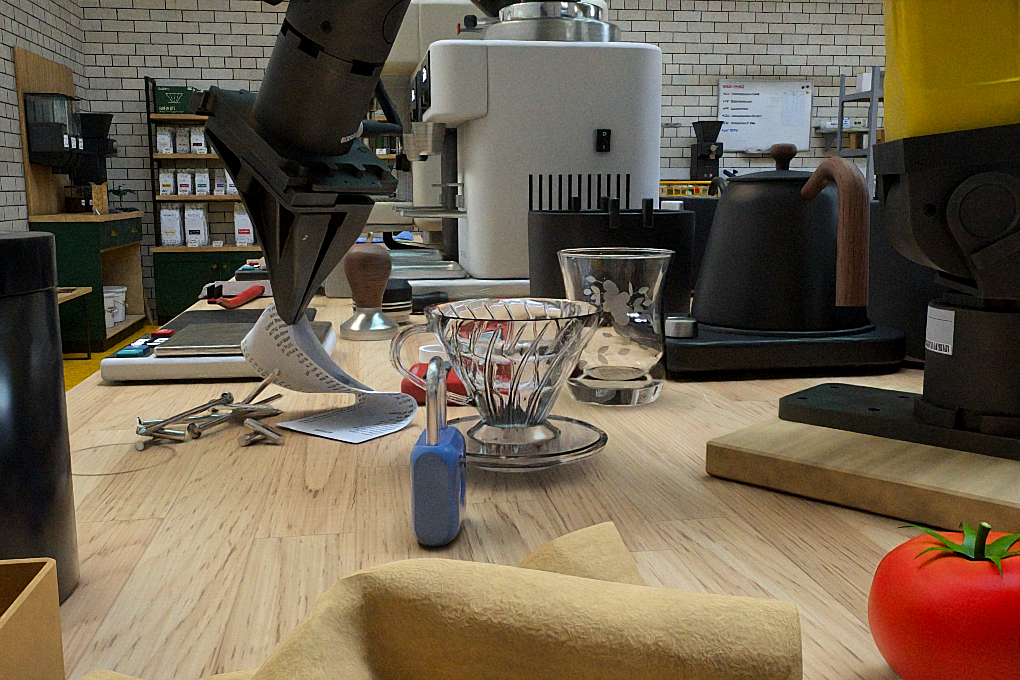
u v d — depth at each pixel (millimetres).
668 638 168
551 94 1131
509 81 1122
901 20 444
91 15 7499
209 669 291
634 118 1151
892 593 260
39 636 235
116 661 296
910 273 812
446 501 383
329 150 521
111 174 7703
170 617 326
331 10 478
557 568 234
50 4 6748
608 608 172
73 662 296
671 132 8332
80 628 319
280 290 556
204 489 465
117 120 7646
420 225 1660
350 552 383
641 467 497
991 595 243
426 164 1638
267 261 557
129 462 512
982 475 420
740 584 351
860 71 8500
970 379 456
